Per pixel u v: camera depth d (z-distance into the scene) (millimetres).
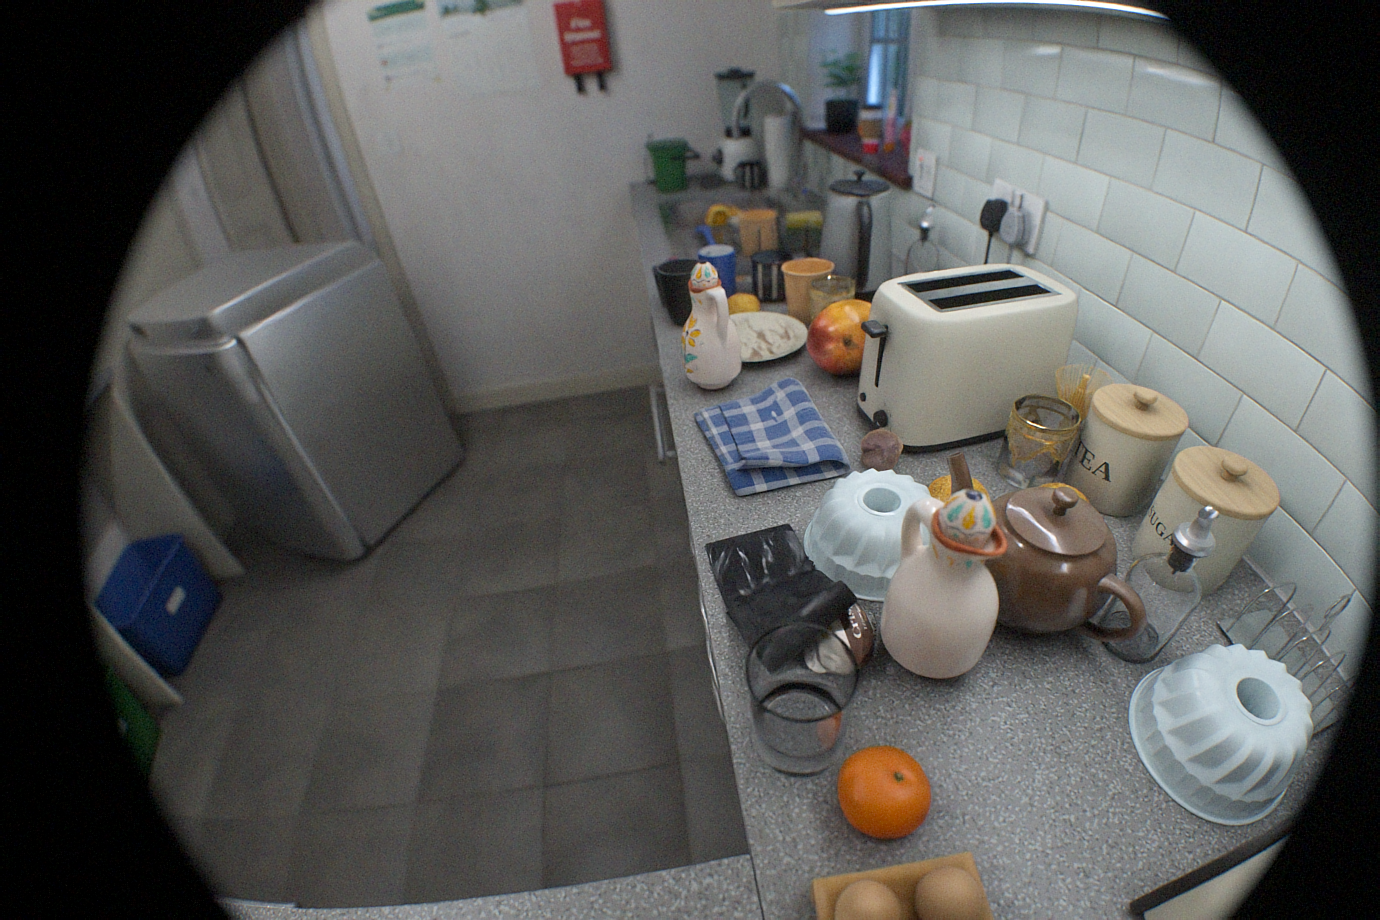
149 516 1690
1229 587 556
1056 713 475
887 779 401
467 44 1754
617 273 2403
